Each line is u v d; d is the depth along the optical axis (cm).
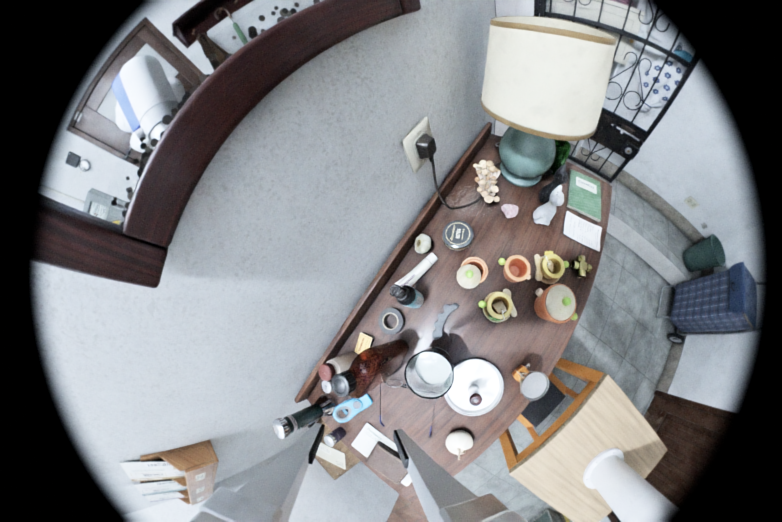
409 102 21.2
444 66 20.1
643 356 48.0
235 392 22.0
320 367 31.8
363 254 34.9
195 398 14.5
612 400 17.7
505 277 33.8
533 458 21.0
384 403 35.6
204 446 15.5
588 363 67.7
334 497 46.7
